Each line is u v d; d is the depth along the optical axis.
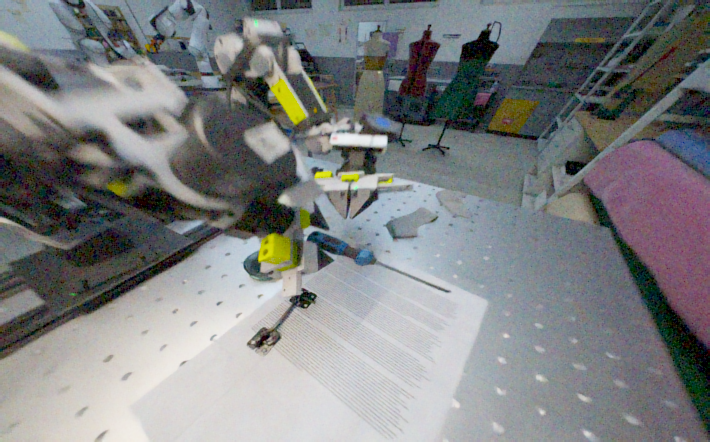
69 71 0.134
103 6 3.638
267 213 0.210
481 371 0.329
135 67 0.139
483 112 3.721
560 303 0.424
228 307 0.400
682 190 0.638
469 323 0.388
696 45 1.524
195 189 0.136
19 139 0.091
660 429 0.282
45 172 0.099
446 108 2.643
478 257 0.516
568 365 0.339
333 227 0.590
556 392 0.311
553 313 0.407
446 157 3.015
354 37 4.360
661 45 1.720
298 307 0.403
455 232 0.587
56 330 0.360
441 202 0.701
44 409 0.282
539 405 0.299
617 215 0.773
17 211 0.289
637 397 0.309
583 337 0.374
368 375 0.321
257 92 0.459
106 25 1.754
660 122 1.533
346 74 4.941
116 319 0.377
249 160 0.119
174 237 0.485
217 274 0.458
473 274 0.475
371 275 0.466
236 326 0.373
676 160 0.777
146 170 0.126
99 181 0.131
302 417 0.282
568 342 0.366
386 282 0.452
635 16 2.760
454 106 2.592
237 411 0.285
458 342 0.361
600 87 2.367
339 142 0.349
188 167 0.122
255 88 0.434
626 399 0.306
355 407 0.292
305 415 0.284
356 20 4.149
